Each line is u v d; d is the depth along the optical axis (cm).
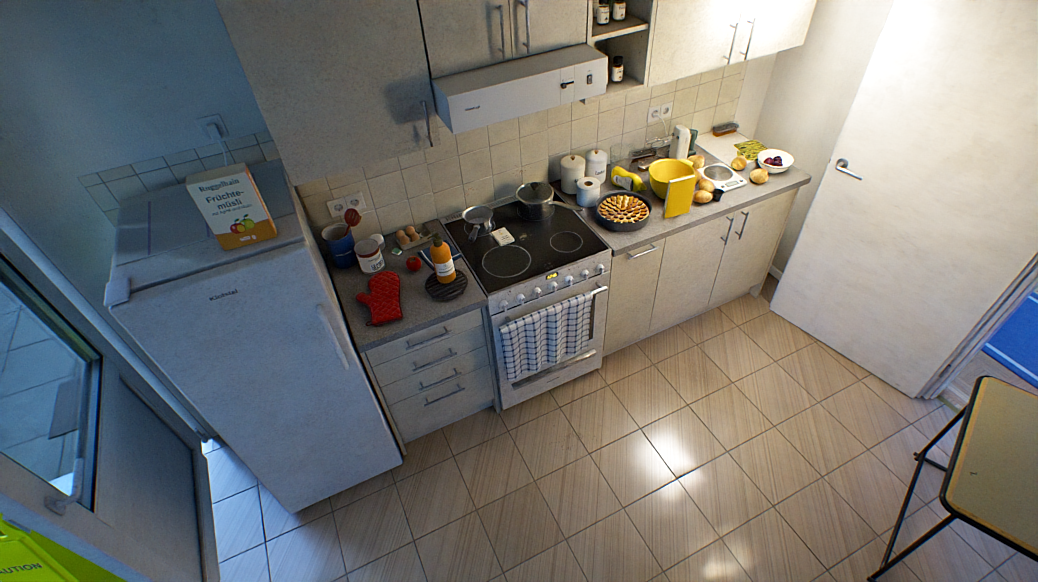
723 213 250.2
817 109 275.6
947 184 216.5
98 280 202.0
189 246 162.7
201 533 229.3
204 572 217.9
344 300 216.9
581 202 254.3
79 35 155.4
